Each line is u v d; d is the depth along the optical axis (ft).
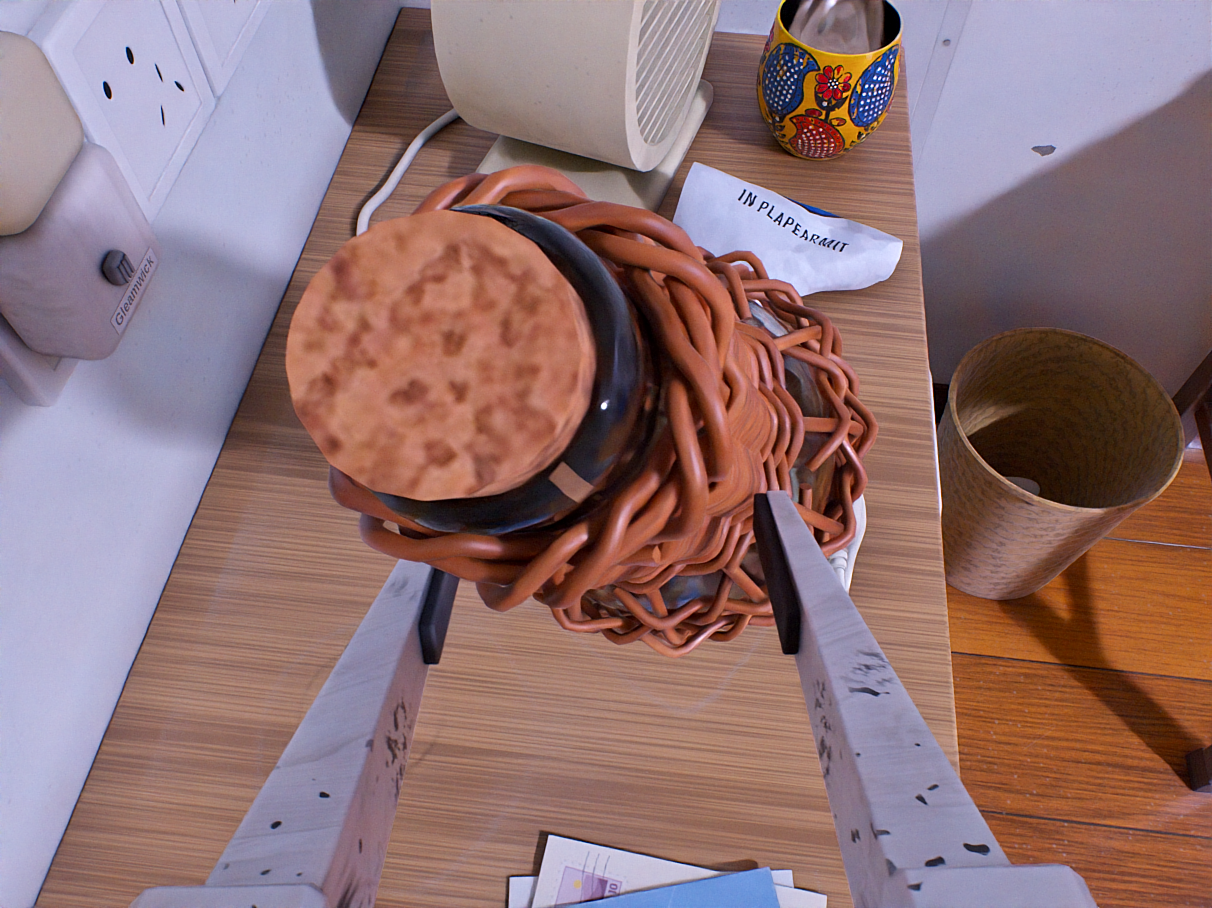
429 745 1.323
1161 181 3.564
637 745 1.326
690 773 1.306
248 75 1.554
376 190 1.923
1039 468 4.486
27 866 1.193
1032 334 3.964
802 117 1.842
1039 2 3.060
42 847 1.219
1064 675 4.142
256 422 1.614
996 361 4.035
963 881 0.263
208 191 1.465
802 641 0.406
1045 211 3.738
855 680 0.355
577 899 1.210
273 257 1.717
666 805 1.283
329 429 0.254
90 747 1.303
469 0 1.475
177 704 1.351
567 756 1.317
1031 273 4.011
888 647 1.408
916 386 1.670
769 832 1.266
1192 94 3.262
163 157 1.287
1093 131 3.423
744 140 2.018
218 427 1.575
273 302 1.736
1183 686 4.121
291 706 1.351
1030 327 3.950
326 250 1.832
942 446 3.902
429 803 1.281
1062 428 4.269
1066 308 4.155
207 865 1.236
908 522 1.523
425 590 0.427
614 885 1.219
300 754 0.328
